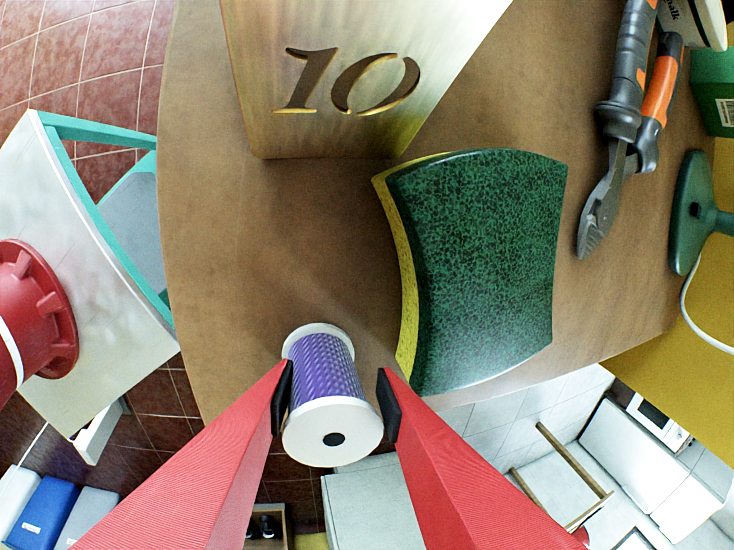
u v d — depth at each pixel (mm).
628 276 164
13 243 171
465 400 151
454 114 95
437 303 89
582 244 127
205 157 80
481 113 98
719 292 205
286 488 1245
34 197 176
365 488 1093
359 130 76
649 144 101
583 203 127
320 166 91
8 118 379
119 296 248
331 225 99
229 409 56
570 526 866
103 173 599
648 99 102
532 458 1896
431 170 74
